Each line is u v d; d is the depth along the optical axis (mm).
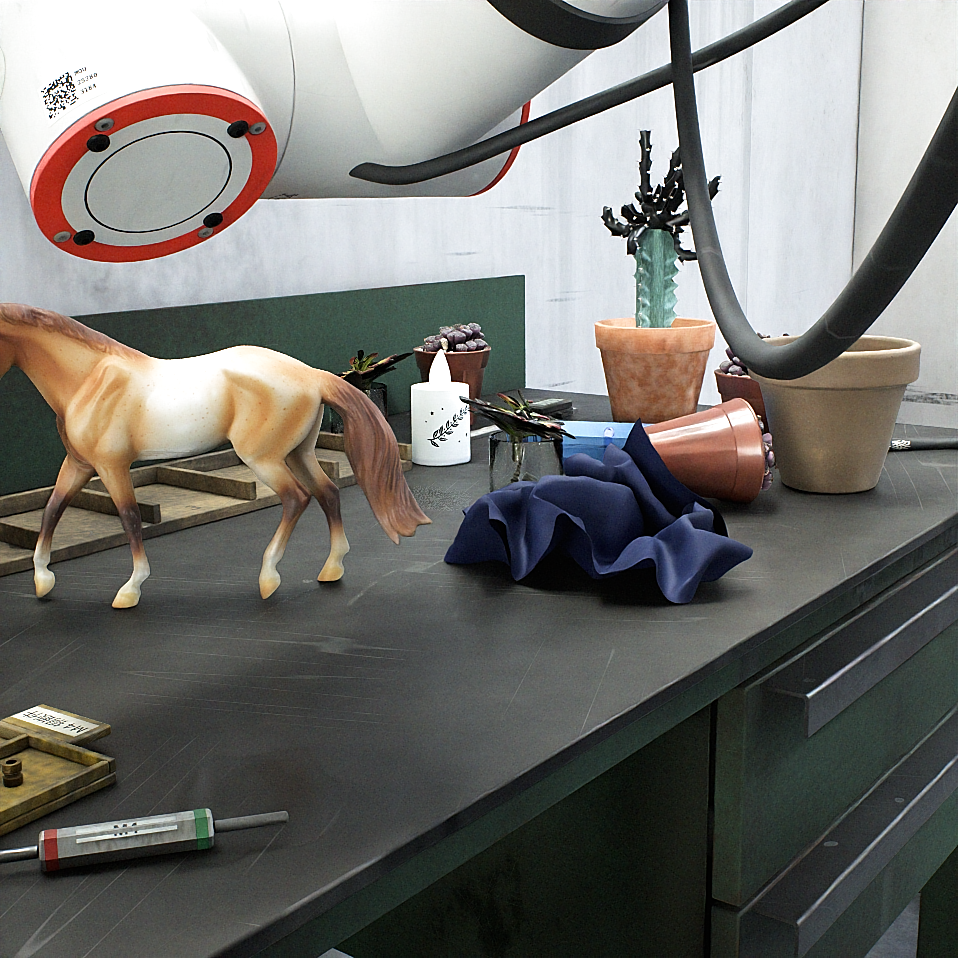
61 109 381
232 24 412
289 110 428
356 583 695
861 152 2093
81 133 378
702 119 1687
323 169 453
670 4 407
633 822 737
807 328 2024
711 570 675
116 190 407
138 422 636
